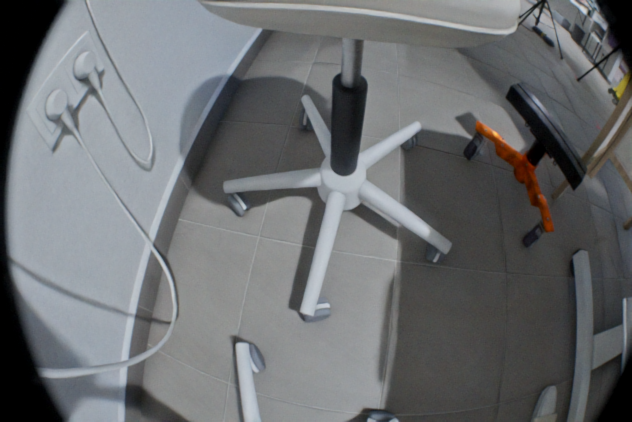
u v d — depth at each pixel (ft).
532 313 1.613
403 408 1.393
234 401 1.391
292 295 1.732
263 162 2.187
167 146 1.689
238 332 1.608
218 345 1.555
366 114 2.444
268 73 2.737
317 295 1.476
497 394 1.359
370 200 1.706
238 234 1.909
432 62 2.952
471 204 2.049
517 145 2.399
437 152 2.274
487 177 2.179
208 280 1.750
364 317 1.675
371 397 1.438
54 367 0.513
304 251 1.867
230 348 1.554
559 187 1.964
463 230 1.946
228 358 1.522
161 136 1.588
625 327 1.064
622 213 2.071
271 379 1.481
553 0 7.863
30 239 0.492
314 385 1.475
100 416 0.772
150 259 1.583
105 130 1.003
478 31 0.401
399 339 1.606
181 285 1.719
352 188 1.670
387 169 2.175
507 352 1.500
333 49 2.964
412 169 2.180
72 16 0.440
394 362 1.539
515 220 1.988
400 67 2.835
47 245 0.621
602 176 2.365
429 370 1.502
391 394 1.442
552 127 1.463
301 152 2.234
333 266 1.824
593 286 1.637
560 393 1.221
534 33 4.720
